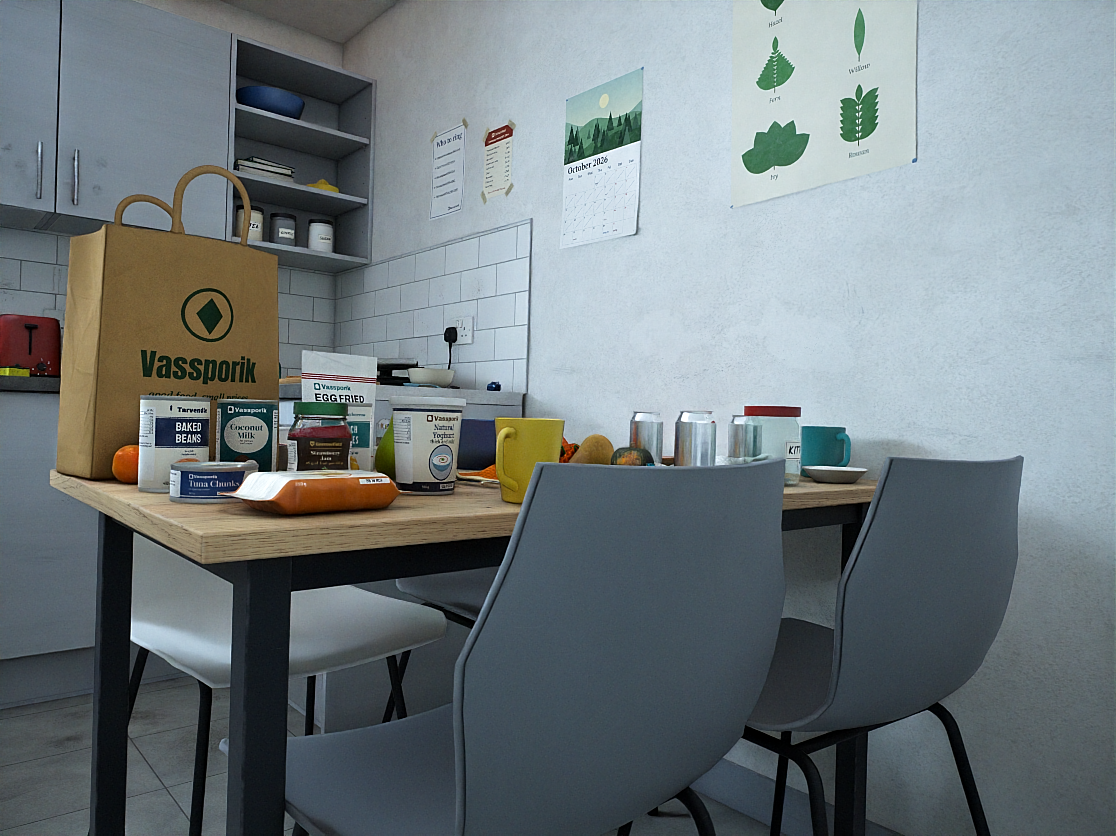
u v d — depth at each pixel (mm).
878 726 1095
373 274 3065
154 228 2586
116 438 1022
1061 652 1261
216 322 1087
